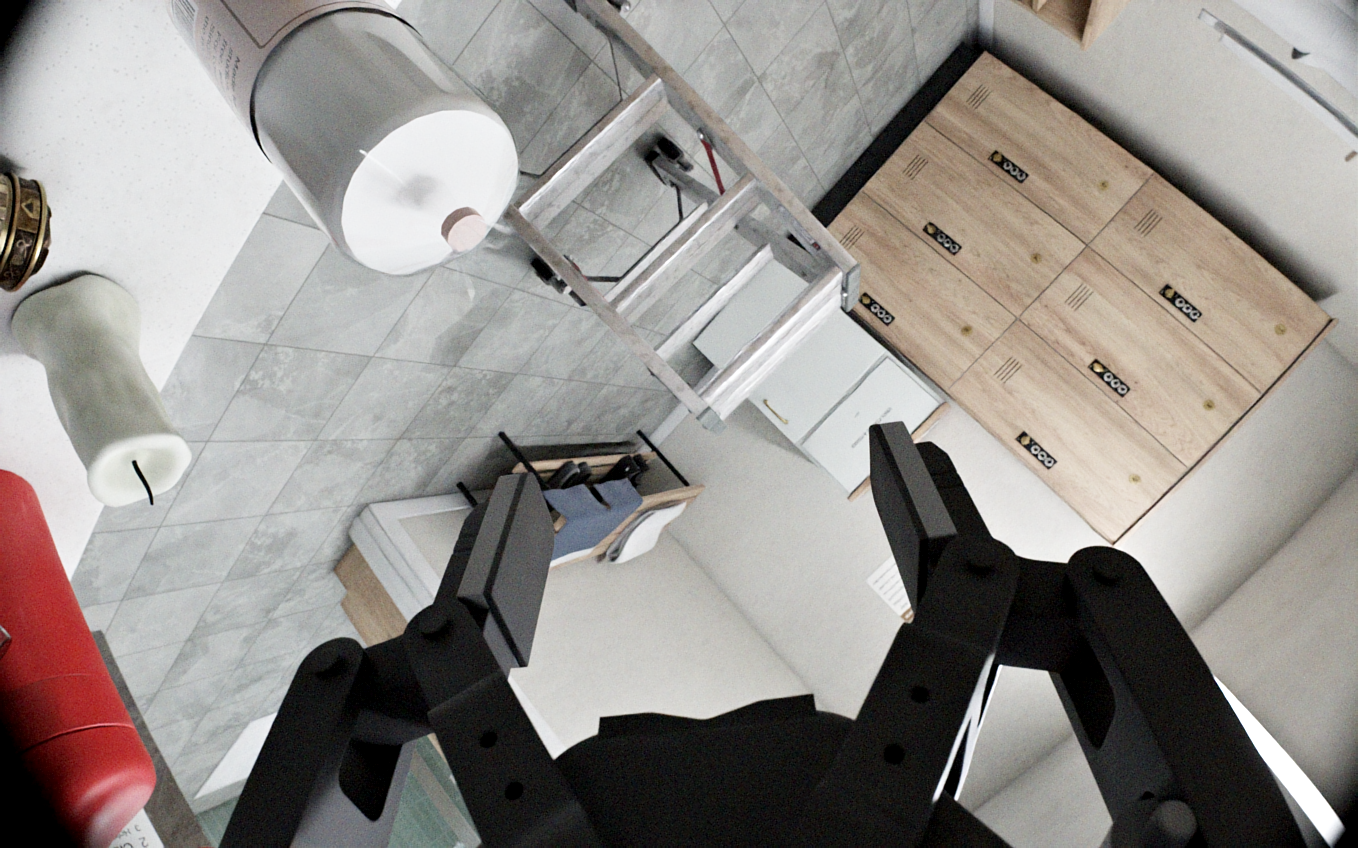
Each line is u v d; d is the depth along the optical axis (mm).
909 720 81
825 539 3329
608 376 2747
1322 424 2563
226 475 1580
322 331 1488
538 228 1305
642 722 94
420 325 1717
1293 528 2587
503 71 1330
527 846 73
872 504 3254
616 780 86
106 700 293
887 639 3196
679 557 3473
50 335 277
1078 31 1781
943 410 2680
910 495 123
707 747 88
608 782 86
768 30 1828
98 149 267
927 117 2757
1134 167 2457
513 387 2276
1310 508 2565
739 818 80
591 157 1262
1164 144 2441
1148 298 2425
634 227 2087
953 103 2720
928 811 71
